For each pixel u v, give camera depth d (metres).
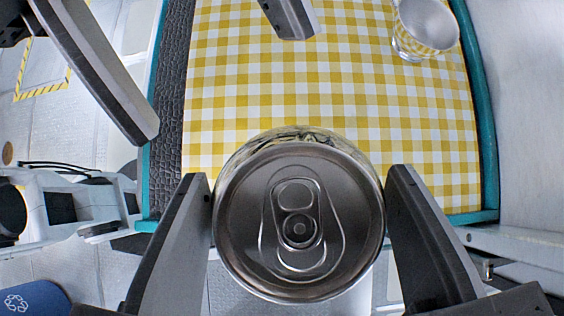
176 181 0.313
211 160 0.313
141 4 1.420
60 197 0.520
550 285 0.174
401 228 0.081
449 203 0.299
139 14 1.412
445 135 0.306
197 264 0.082
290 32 0.087
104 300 1.264
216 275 1.262
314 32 0.085
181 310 0.065
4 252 0.308
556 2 0.149
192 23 0.332
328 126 0.312
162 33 0.333
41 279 1.285
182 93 0.323
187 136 0.317
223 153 0.313
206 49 0.326
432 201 0.074
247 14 0.329
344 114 0.313
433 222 0.067
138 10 1.416
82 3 0.068
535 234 0.191
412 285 0.070
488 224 0.290
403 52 0.310
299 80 0.318
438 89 0.312
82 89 1.384
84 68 0.061
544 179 0.205
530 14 0.191
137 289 0.053
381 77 0.315
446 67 0.314
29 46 1.454
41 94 1.401
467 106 0.309
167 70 0.327
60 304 1.171
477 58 0.299
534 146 0.221
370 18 0.323
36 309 0.978
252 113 0.316
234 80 0.321
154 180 0.314
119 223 0.678
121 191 0.745
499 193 0.287
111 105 0.069
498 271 0.268
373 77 0.316
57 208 0.497
